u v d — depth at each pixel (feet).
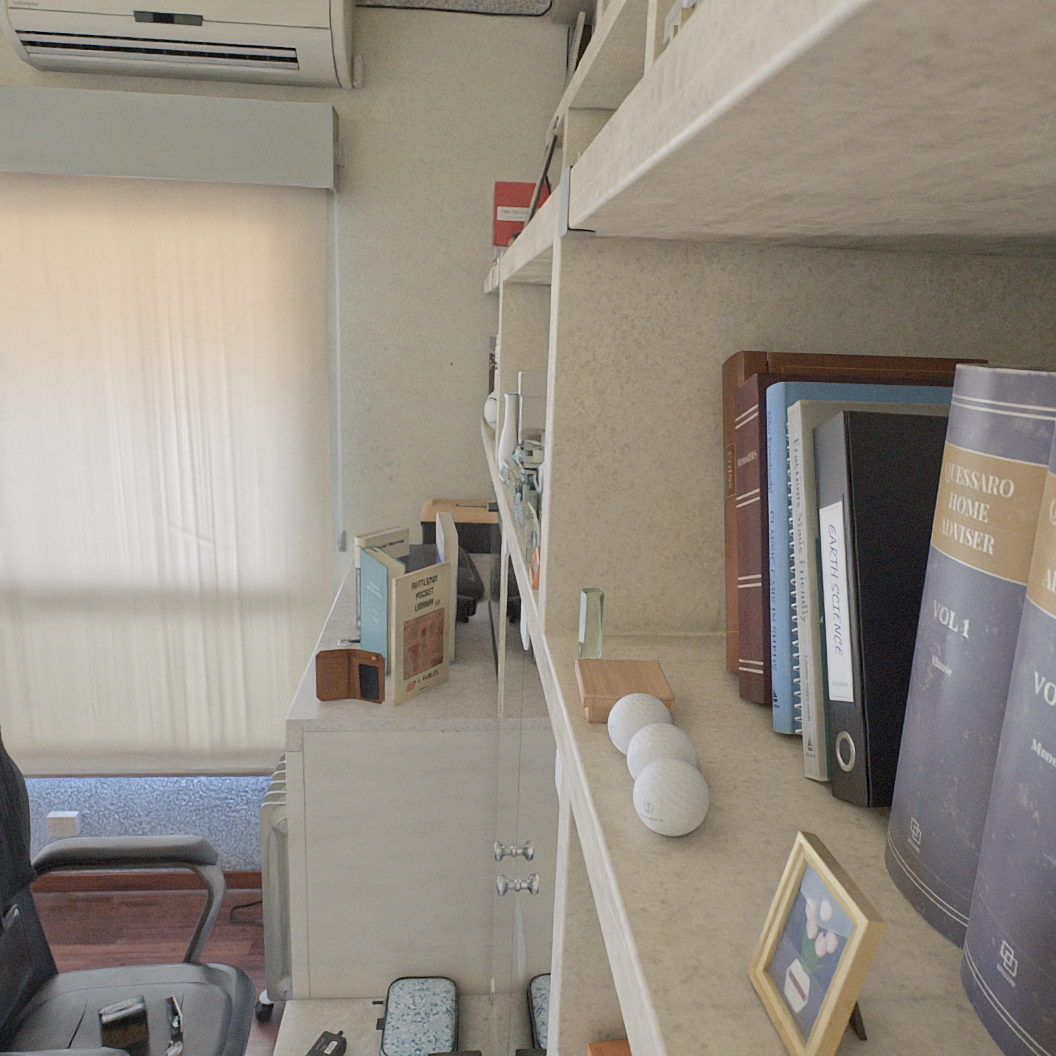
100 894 9.256
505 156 7.937
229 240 7.812
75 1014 5.646
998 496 1.234
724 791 1.782
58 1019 5.601
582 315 2.433
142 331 7.936
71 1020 5.599
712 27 0.976
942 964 1.313
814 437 1.879
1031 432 1.180
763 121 0.991
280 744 8.989
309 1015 5.035
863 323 2.501
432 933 5.135
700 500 2.587
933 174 1.274
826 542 1.809
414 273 8.113
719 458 2.561
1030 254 2.396
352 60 7.495
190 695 8.794
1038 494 1.177
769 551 2.111
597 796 1.744
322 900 5.025
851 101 0.892
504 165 7.954
